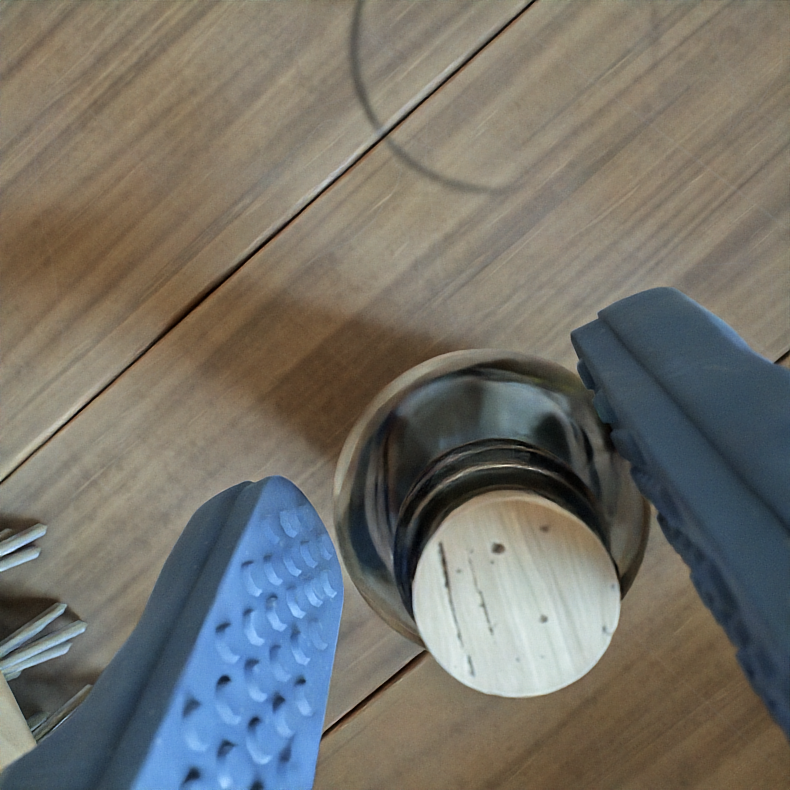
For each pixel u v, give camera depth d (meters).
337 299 0.156
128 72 0.158
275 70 0.155
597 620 0.054
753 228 0.149
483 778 0.157
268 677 0.059
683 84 0.149
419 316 0.155
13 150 0.160
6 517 0.164
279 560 0.070
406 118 0.154
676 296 0.066
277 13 0.155
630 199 0.151
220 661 0.055
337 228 0.156
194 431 0.160
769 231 0.149
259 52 0.155
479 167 0.153
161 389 0.160
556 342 0.153
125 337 0.160
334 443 0.157
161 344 0.160
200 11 0.156
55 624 0.164
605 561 0.054
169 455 0.160
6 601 0.164
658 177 0.150
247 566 0.064
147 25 0.157
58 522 0.163
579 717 0.155
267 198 0.156
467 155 0.153
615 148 0.151
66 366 0.161
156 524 0.161
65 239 0.160
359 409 0.157
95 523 0.162
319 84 0.155
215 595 0.059
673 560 0.152
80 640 0.163
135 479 0.161
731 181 0.149
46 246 0.160
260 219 0.157
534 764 0.156
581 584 0.054
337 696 0.159
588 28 0.150
